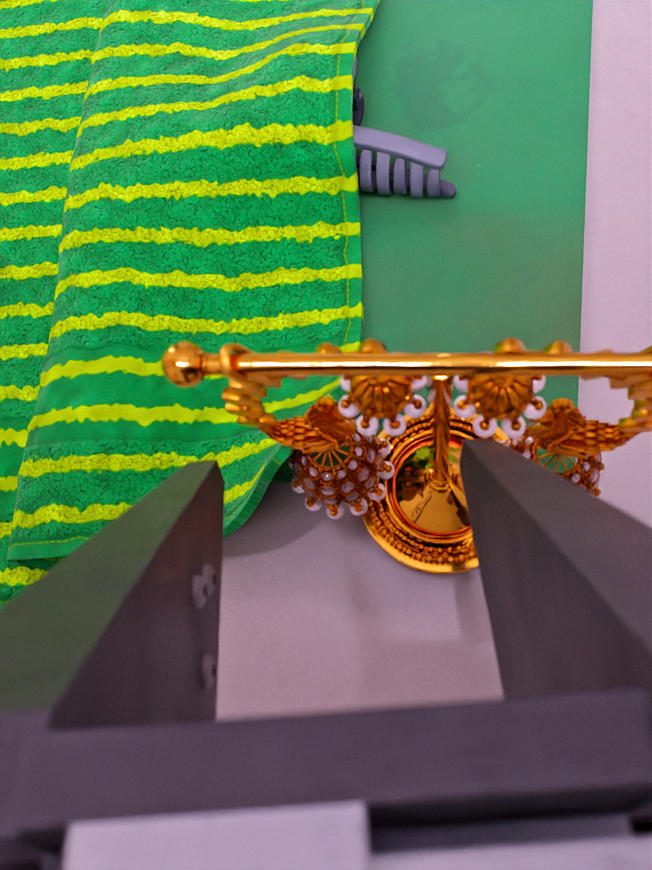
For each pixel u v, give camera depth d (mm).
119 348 291
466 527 260
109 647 79
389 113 327
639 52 321
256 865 52
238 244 305
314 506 258
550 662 99
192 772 55
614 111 315
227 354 148
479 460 138
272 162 296
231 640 279
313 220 306
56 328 302
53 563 289
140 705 88
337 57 294
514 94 320
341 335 294
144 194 307
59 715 65
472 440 154
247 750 56
